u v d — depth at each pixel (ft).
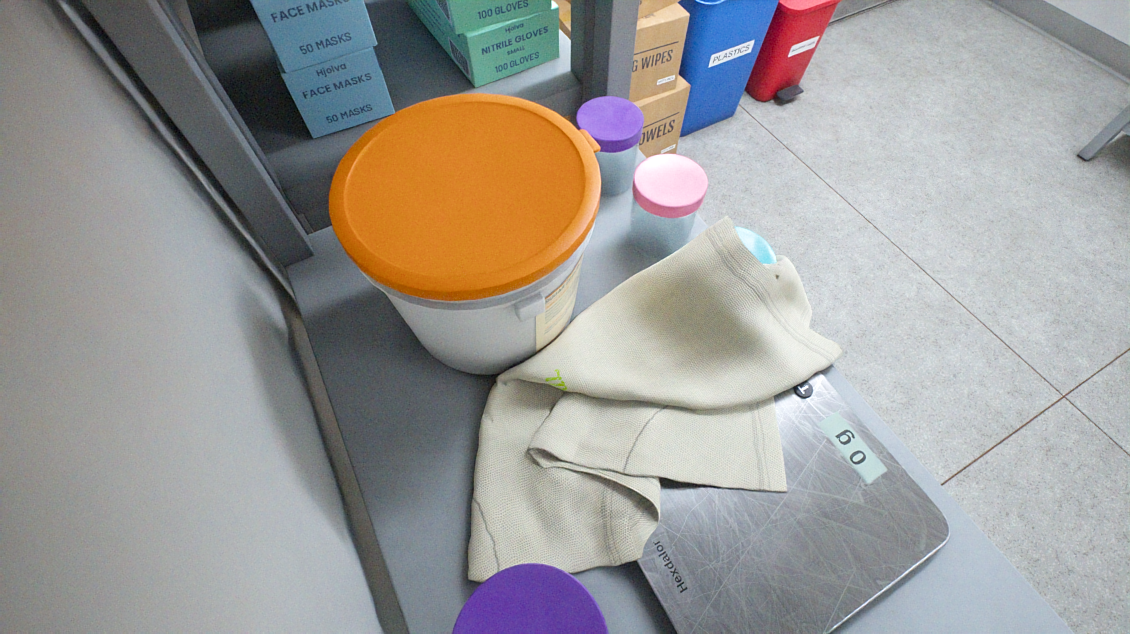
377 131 1.465
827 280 5.504
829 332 5.181
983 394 4.839
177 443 0.849
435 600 1.381
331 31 1.801
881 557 1.380
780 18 6.073
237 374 1.232
